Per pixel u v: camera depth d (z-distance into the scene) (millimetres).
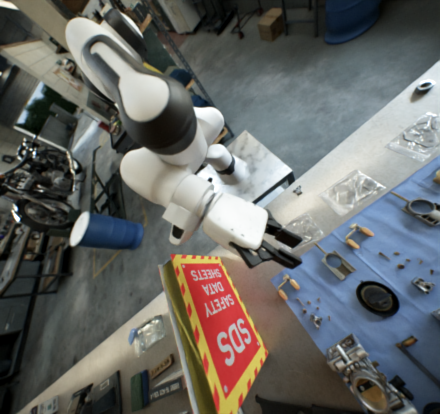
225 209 262
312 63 1775
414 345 311
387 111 469
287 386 389
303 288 436
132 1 5907
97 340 2181
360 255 396
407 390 293
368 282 371
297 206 516
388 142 443
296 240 274
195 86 3149
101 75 219
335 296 395
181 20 4049
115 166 4091
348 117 1371
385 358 325
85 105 4389
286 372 398
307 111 1606
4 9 4907
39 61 4143
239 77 2442
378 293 346
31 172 2448
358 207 430
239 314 447
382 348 331
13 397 2926
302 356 392
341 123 1386
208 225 250
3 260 4380
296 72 1857
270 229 298
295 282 434
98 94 437
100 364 761
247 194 806
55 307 3233
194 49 3838
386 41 1412
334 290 400
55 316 3100
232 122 2177
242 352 357
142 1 998
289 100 1776
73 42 300
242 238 233
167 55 1567
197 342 291
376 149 452
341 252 418
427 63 1192
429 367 295
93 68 229
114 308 2213
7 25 5106
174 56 4484
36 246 4737
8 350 3490
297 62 1901
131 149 1589
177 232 261
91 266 2987
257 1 2656
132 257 2383
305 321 410
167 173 268
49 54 5059
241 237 234
